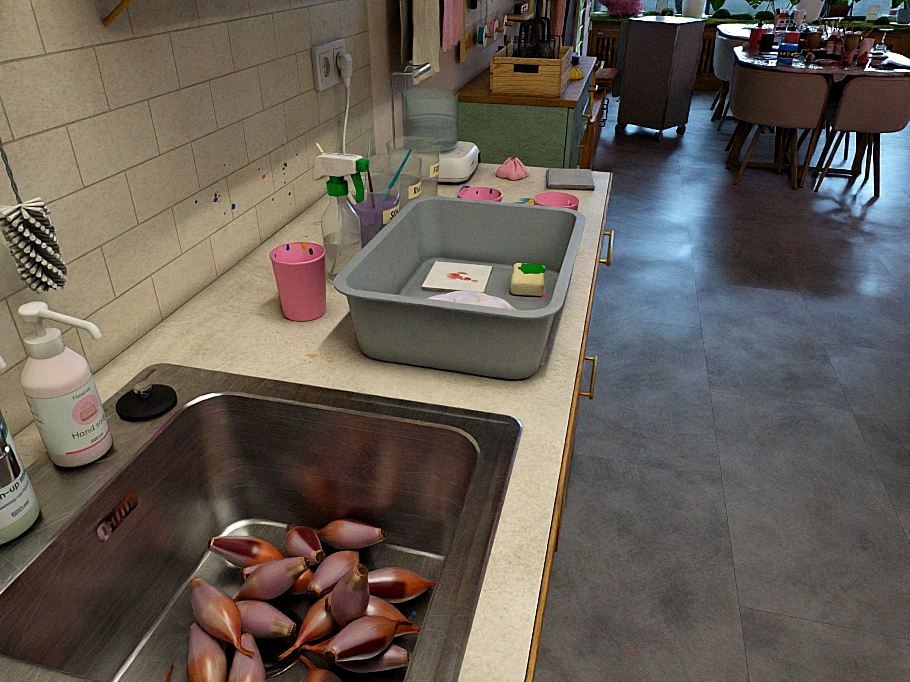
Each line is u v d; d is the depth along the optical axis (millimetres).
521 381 851
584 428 2205
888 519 1859
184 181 992
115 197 860
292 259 1000
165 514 780
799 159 4967
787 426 2217
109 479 691
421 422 776
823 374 2486
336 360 893
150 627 766
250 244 1197
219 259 1108
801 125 4109
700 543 1784
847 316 2874
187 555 827
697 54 5284
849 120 4012
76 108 781
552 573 1698
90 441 697
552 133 2455
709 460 2070
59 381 653
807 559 1738
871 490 1958
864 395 2371
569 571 1703
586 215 1371
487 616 554
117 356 900
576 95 2452
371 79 1657
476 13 2513
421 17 1737
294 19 1249
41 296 766
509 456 721
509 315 774
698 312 2901
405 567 845
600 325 2800
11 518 607
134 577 736
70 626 651
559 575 1692
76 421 678
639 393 2378
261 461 865
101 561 685
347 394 819
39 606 613
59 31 744
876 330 2770
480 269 1116
